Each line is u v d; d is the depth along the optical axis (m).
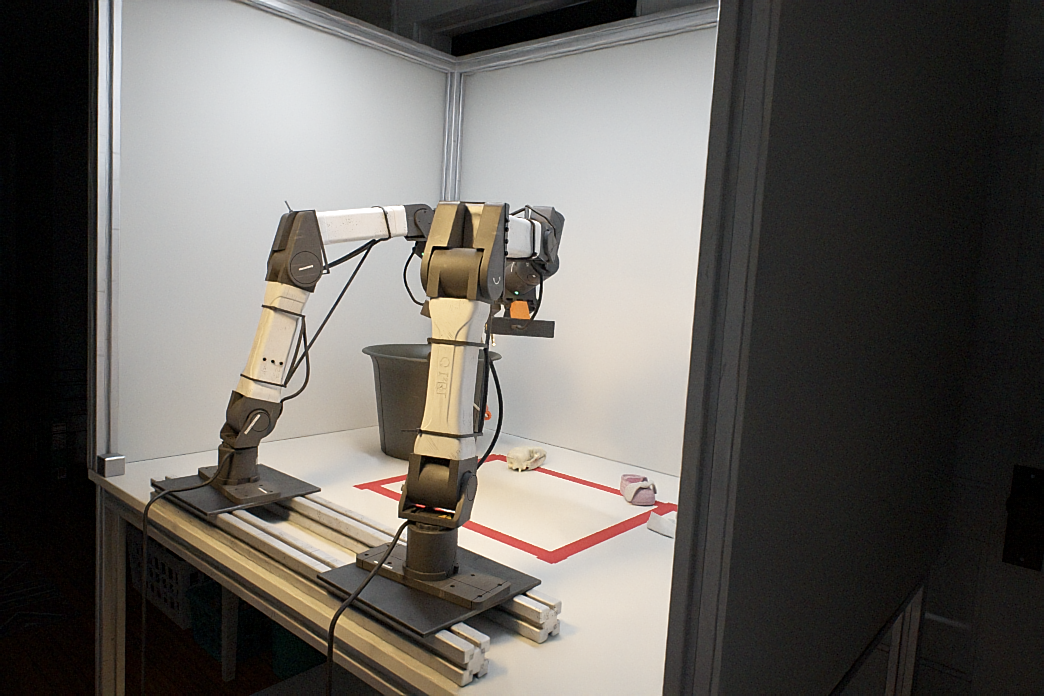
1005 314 1.235
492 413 1.938
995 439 1.254
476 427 1.634
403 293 1.928
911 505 0.986
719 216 0.515
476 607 0.795
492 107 1.903
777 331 0.540
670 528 1.200
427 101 1.921
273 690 1.712
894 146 0.729
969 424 1.285
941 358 1.037
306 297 1.194
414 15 2.213
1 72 4.881
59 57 4.410
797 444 0.601
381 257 1.859
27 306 5.131
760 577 0.568
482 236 0.865
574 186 1.734
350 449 1.642
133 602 2.578
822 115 0.563
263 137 1.578
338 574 0.866
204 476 1.204
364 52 1.753
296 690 1.718
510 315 1.310
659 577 1.028
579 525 1.225
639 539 1.175
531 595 0.857
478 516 1.240
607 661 0.792
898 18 0.692
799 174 0.540
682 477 0.540
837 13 0.564
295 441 1.685
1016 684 1.241
